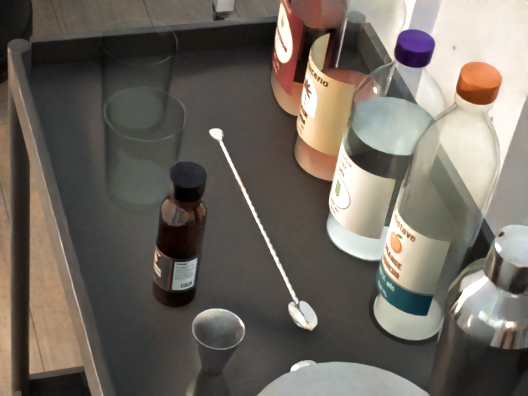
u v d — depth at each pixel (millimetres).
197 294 1217
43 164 1267
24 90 1343
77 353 2167
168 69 1453
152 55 1464
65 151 1336
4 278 2266
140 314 1190
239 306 1212
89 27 2811
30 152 1317
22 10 2549
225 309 1207
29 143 1316
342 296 1237
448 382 1077
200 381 1111
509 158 1938
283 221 1301
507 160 1940
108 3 2882
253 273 1245
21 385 1782
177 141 1368
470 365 1044
